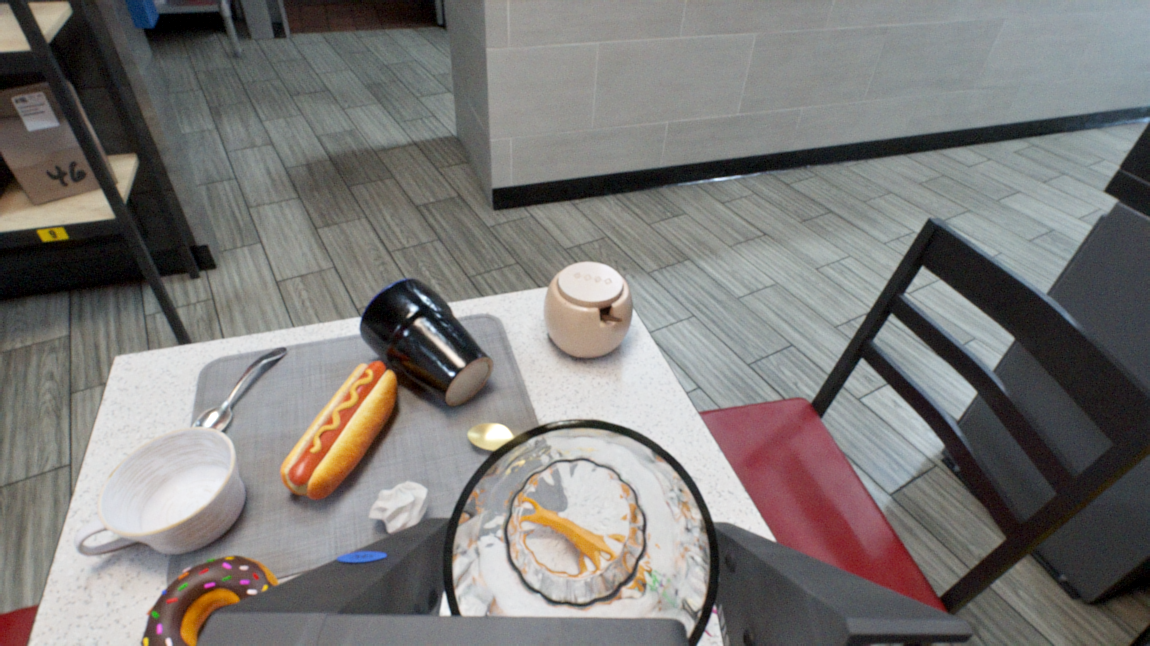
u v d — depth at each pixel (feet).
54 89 4.178
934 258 2.829
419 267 6.864
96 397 5.258
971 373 2.699
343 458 1.848
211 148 8.658
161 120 5.687
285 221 7.400
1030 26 8.996
